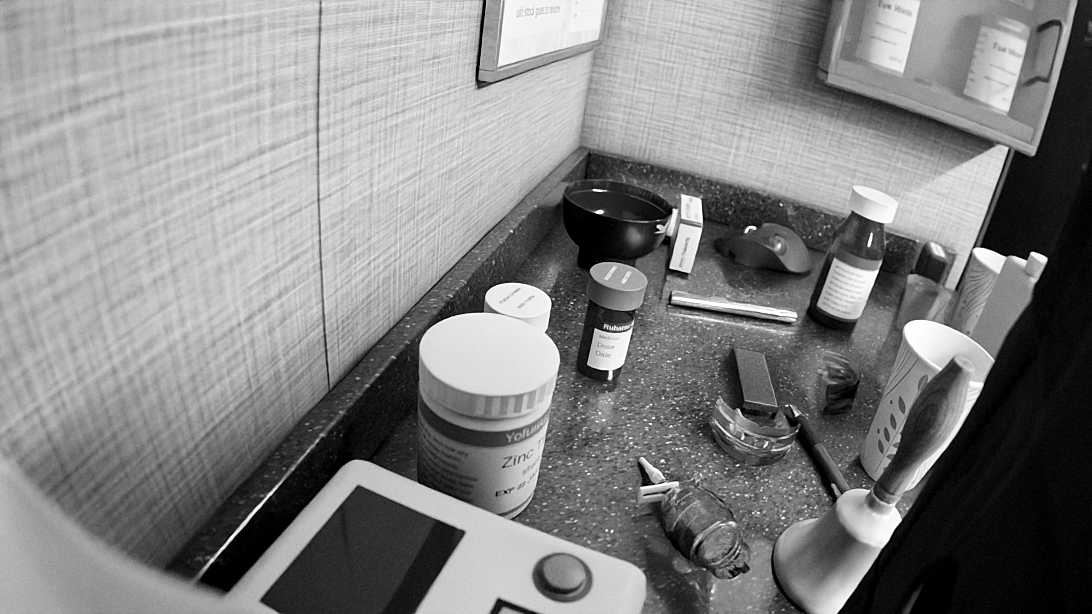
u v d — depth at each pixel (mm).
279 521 275
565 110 710
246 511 252
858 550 284
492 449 303
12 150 122
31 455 147
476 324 334
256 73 210
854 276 555
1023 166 1857
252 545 254
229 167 213
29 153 127
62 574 91
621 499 366
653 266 660
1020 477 112
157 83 166
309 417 312
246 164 222
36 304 142
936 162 681
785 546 330
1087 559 67
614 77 779
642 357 505
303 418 316
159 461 210
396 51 306
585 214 581
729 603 303
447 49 364
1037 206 1723
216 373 236
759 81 719
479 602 215
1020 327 161
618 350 456
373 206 334
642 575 237
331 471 320
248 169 224
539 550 240
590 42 689
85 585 87
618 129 811
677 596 306
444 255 461
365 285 350
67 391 159
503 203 571
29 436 146
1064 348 116
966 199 685
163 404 207
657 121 789
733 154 775
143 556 206
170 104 174
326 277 303
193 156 192
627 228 572
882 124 687
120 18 142
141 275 183
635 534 343
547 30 511
